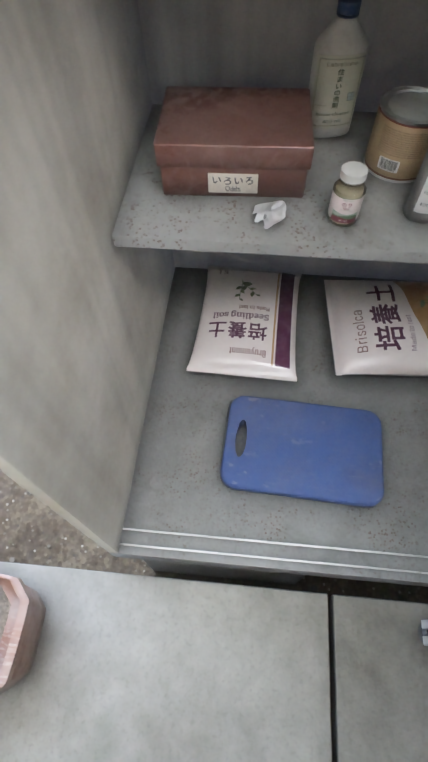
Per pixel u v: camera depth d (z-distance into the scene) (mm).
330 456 952
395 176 744
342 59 707
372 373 1037
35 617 807
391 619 864
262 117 699
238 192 733
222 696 806
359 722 785
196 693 809
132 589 898
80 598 891
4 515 1322
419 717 787
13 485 1368
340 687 811
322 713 792
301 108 710
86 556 1261
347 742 771
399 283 1130
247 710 795
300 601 882
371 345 1033
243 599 886
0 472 1390
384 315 1069
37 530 1299
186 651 842
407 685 811
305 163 679
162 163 692
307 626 860
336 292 1140
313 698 803
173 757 764
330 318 1118
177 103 723
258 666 829
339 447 962
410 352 1020
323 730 780
